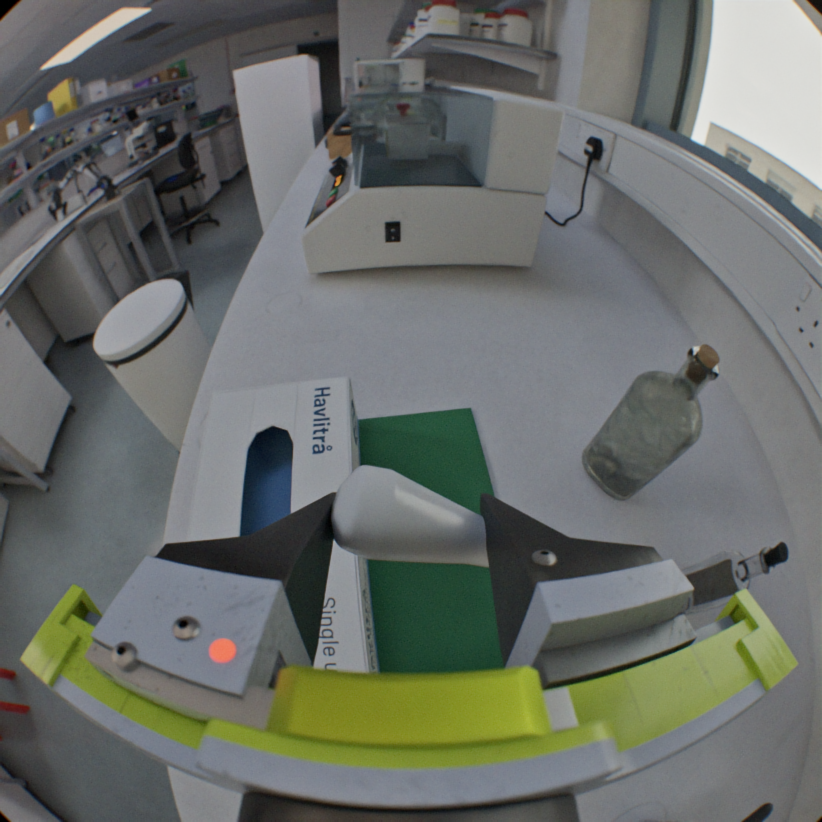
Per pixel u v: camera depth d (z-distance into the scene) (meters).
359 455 0.312
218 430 0.257
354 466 0.255
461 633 0.233
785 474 0.282
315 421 0.263
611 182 0.518
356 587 0.195
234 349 0.408
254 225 2.586
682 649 0.050
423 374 0.385
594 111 0.597
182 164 1.965
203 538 0.207
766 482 0.299
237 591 0.060
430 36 0.518
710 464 0.319
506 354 0.406
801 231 0.269
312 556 0.088
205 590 0.058
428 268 0.510
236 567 0.069
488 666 0.217
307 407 0.271
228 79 3.722
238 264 2.187
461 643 0.229
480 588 0.254
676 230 0.394
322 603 0.094
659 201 0.411
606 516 0.291
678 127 0.546
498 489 0.309
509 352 0.408
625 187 0.483
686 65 0.361
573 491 0.307
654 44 0.348
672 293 0.499
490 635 0.232
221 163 3.227
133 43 1.318
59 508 1.092
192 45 2.644
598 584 0.062
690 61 0.348
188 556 0.069
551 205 0.717
